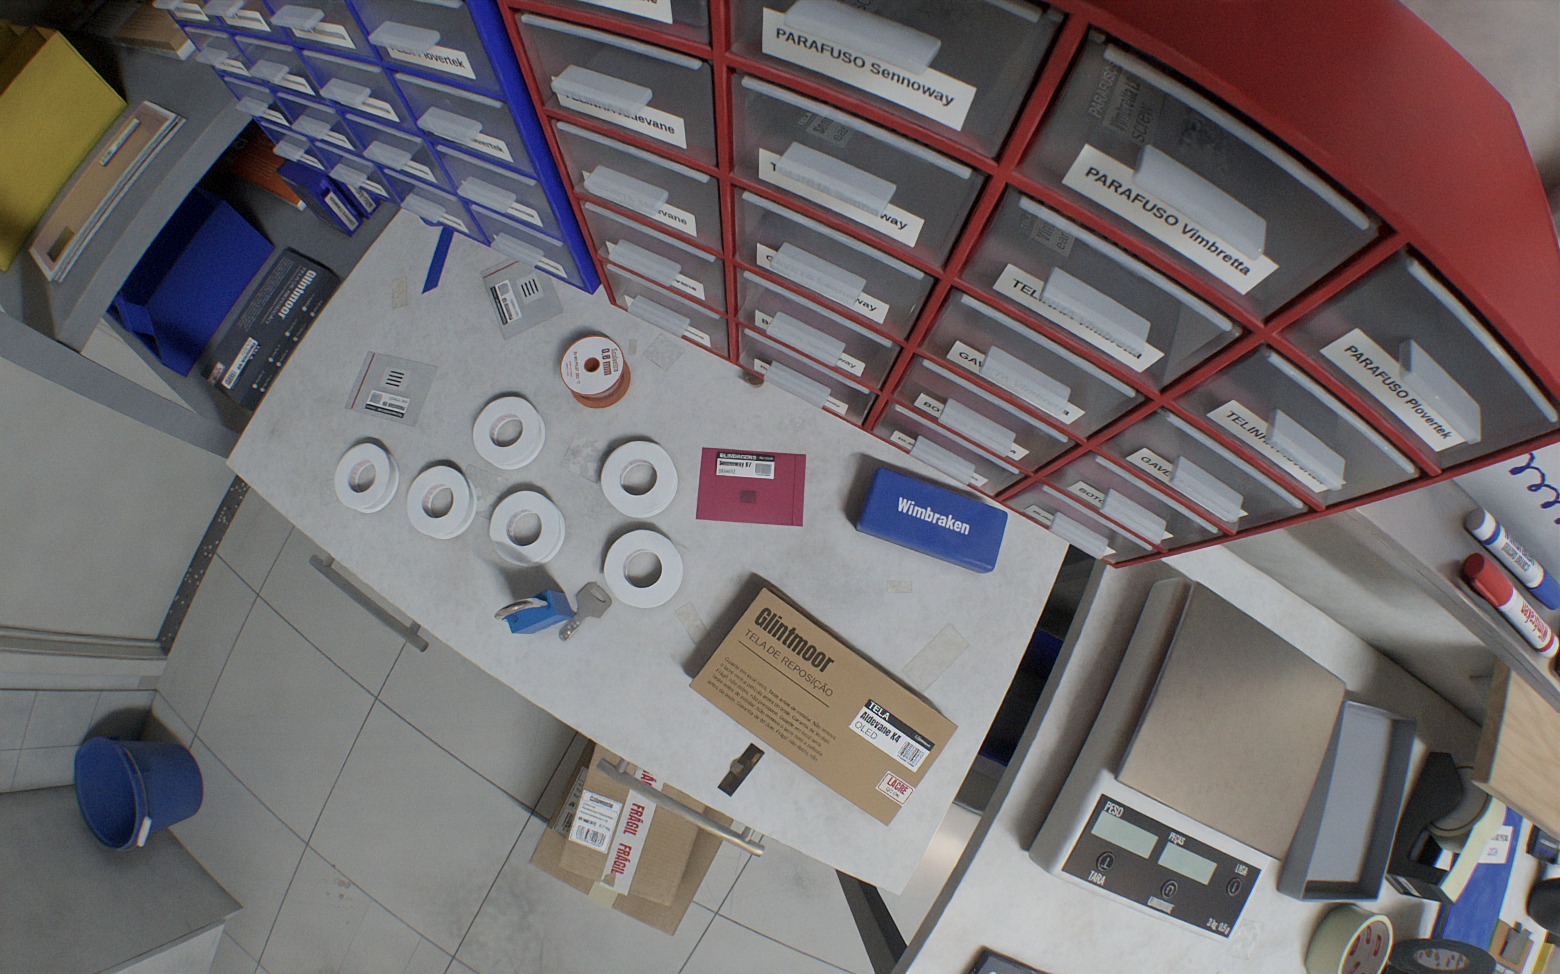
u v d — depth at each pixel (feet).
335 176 1.189
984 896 1.387
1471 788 1.207
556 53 0.605
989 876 1.402
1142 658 1.427
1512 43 0.295
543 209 0.974
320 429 1.654
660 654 1.533
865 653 1.548
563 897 3.754
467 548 1.583
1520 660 0.714
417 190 1.158
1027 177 0.436
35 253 0.975
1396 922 1.292
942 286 0.612
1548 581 0.705
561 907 3.733
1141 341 0.516
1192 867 1.244
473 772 3.958
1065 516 1.031
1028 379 0.743
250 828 3.690
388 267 1.800
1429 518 0.793
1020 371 0.745
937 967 1.334
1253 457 0.557
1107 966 1.323
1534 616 0.688
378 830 3.791
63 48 0.854
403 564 1.564
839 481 1.660
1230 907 1.210
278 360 1.884
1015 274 0.536
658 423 1.686
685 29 0.469
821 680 1.447
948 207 0.615
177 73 1.179
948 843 3.934
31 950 1.604
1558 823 0.886
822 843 1.422
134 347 1.927
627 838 2.948
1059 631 3.583
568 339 1.743
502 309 1.754
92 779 3.035
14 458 2.310
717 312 0.935
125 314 1.781
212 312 1.889
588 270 1.059
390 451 1.644
